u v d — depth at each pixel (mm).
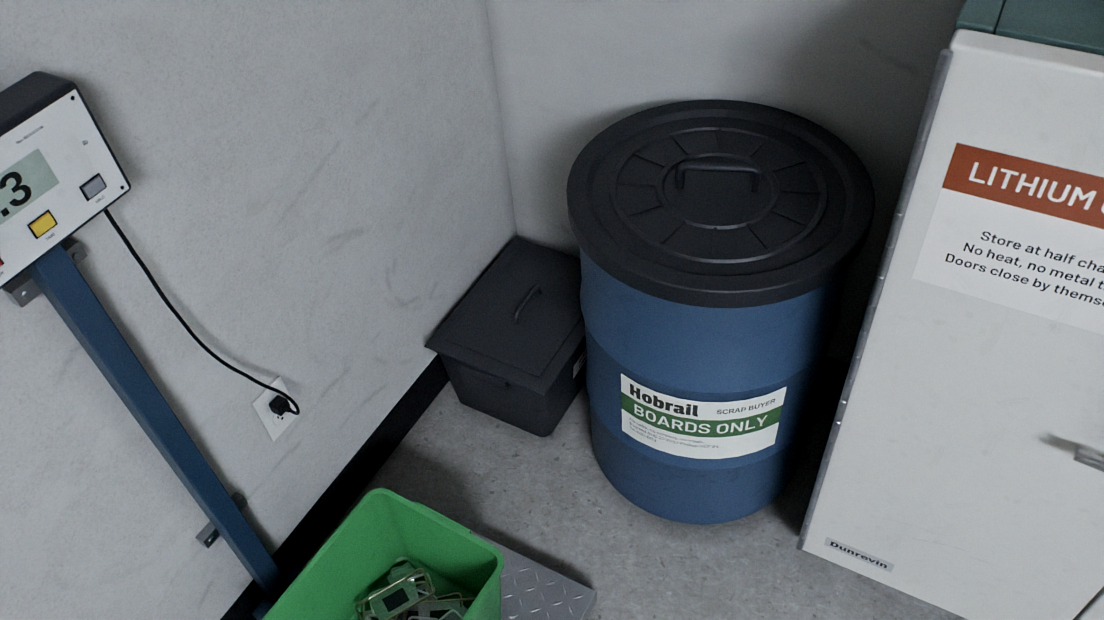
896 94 1381
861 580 1621
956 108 850
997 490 1196
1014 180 870
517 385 1742
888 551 1429
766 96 1505
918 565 1413
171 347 1238
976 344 1039
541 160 1902
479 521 1765
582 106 1734
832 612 1583
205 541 1413
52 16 928
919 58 1321
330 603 1492
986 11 839
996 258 943
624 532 1726
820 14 1353
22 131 853
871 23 1321
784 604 1600
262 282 1366
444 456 1882
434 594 1586
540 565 1617
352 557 1510
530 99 1792
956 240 953
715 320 1255
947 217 939
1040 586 1292
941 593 1435
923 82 1344
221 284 1287
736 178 1371
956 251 963
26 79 896
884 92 1389
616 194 1359
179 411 1293
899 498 1318
